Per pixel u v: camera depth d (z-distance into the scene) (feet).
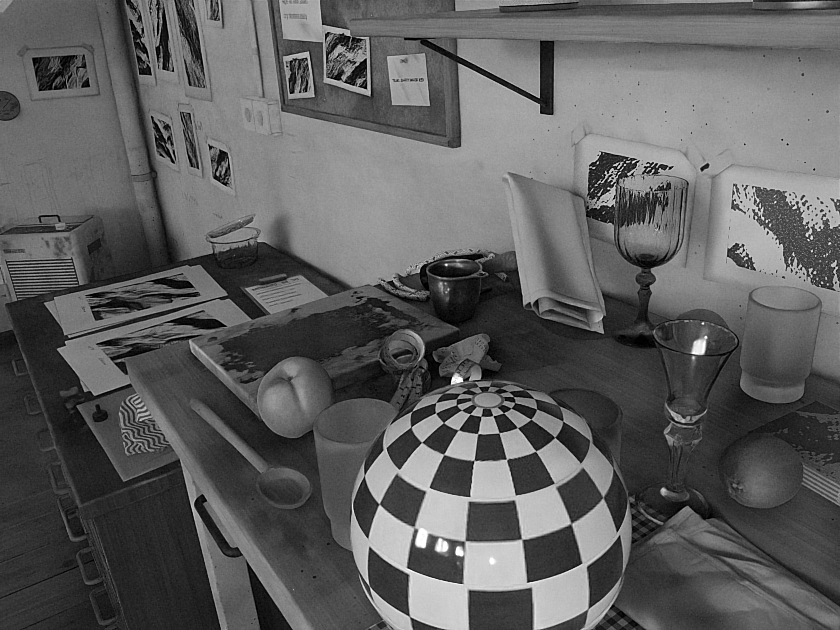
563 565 1.301
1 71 9.179
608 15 2.004
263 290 5.894
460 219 4.410
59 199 10.038
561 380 2.724
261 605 4.310
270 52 6.043
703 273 3.015
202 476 2.320
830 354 2.658
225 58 6.941
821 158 2.489
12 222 9.789
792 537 1.889
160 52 8.622
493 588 1.284
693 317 2.718
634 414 2.480
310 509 2.116
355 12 4.673
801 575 1.766
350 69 4.895
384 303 3.332
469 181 4.229
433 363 2.907
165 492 3.721
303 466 2.315
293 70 5.623
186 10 7.482
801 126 2.516
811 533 1.897
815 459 2.067
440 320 3.126
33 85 9.424
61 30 9.420
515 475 1.323
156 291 6.025
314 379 2.377
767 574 1.748
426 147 4.502
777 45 1.627
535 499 1.309
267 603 4.332
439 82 4.130
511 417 1.409
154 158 10.317
